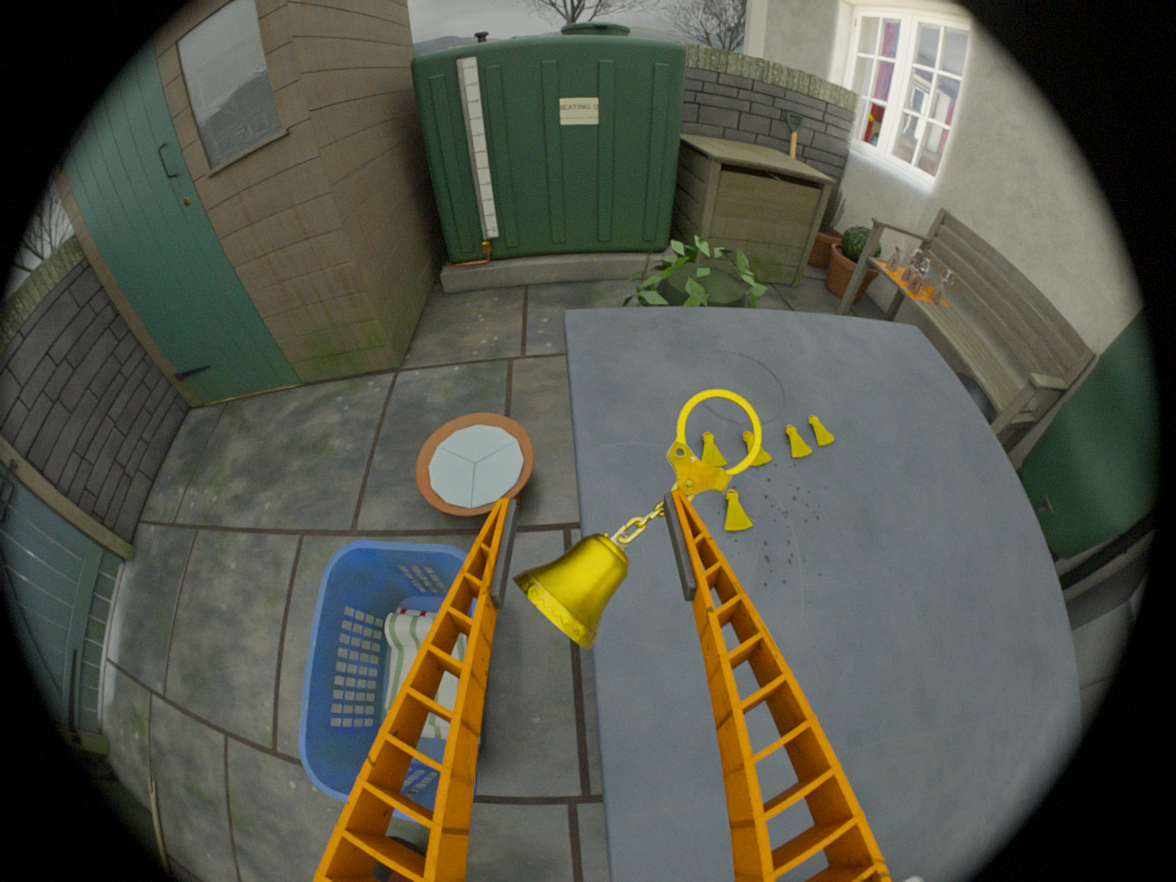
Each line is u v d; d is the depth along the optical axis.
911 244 1.391
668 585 0.222
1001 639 0.153
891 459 0.269
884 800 0.113
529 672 0.824
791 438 0.280
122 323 0.891
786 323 0.382
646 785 0.151
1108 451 0.279
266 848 0.401
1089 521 0.353
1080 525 0.390
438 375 1.445
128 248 0.650
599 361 0.342
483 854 0.529
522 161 1.346
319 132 0.692
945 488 0.246
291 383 1.450
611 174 1.412
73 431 0.634
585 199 1.521
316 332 1.257
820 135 1.549
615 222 1.625
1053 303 0.587
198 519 1.051
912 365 0.347
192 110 0.417
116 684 0.543
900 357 0.355
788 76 1.266
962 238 1.017
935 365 0.350
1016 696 0.116
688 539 0.084
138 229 0.621
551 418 1.293
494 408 1.328
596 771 0.672
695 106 1.530
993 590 0.180
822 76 1.453
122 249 0.636
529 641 0.871
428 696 0.061
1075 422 0.425
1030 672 0.121
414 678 0.057
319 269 1.045
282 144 0.657
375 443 1.255
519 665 0.835
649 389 0.320
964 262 1.006
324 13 0.446
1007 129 0.433
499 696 0.787
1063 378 0.578
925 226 1.240
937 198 1.079
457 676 0.066
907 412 0.301
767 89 1.369
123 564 0.877
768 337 0.365
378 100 0.969
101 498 0.794
